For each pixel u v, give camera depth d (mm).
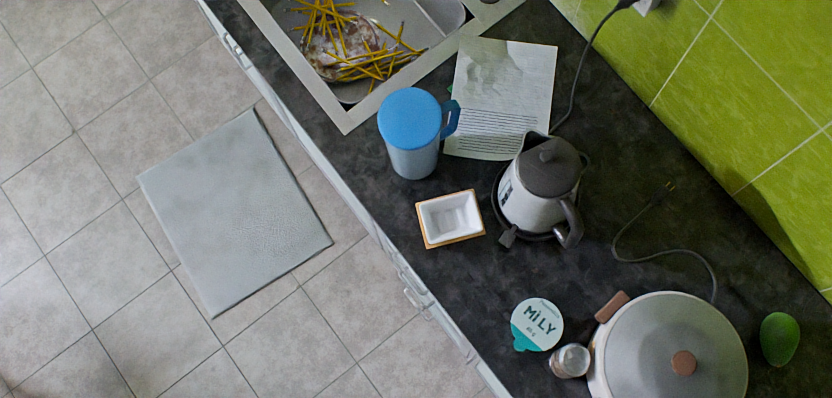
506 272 1496
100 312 2329
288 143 2455
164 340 2300
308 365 2268
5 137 2490
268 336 2294
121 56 2555
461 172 1553
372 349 2275
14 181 2449
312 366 2267
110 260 2371
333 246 2361
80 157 2464
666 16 1314
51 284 2356
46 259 2378
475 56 1617
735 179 1466
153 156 2457
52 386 2274
